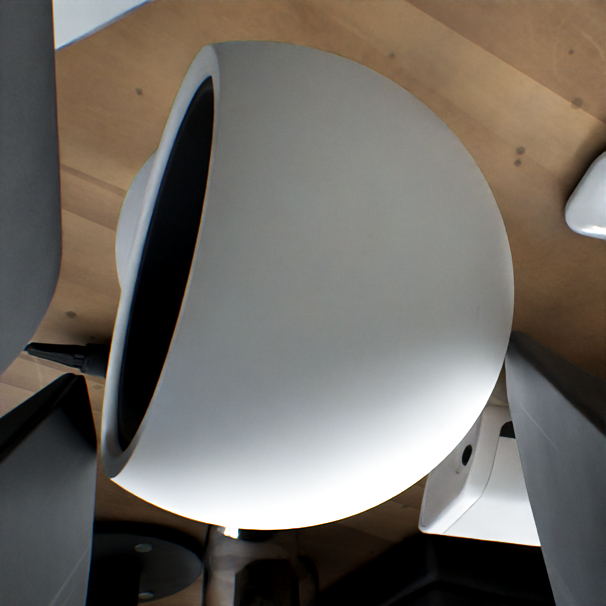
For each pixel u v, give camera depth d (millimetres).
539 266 297
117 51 211
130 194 168
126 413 143
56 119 81
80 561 127
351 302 110
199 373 108
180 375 108
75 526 126
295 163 110
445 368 122
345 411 114
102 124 227
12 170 71
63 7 190
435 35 221
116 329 157
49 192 82
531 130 250
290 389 110
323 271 109
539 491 136
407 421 121
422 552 435
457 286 121
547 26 224
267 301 107
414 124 124
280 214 108
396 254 113
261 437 113
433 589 424
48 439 119
